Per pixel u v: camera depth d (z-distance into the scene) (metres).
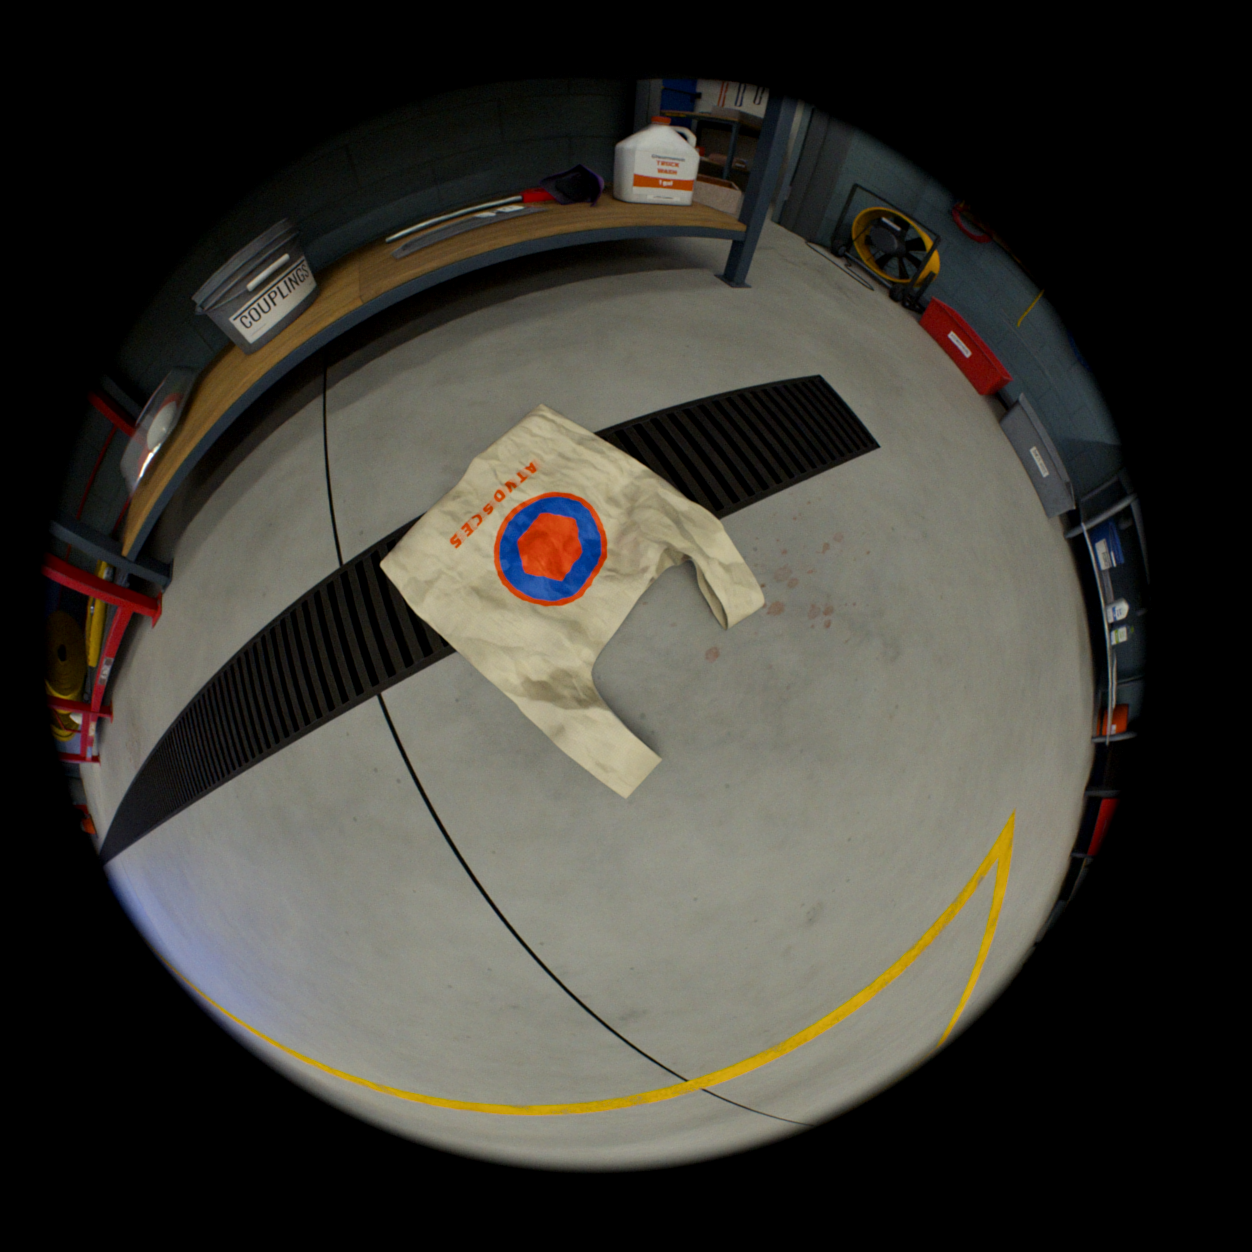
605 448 0.450
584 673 0.400
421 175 0.286
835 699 0.401
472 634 0.393
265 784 0.361
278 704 0.399
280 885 0.319
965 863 0.316
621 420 0.479
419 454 0.469
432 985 0.301
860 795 0.372
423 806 0.372
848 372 0.537
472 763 0.385
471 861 0.359
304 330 0.310
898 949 0.285
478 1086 0.206
